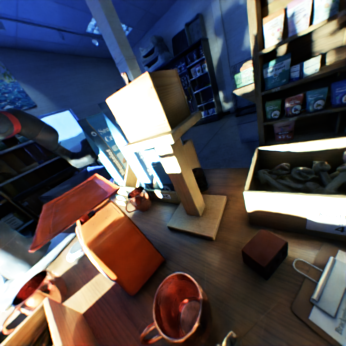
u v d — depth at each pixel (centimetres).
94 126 69.6
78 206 28.8
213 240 38.5
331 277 24.0
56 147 75.9
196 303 28.5
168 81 26.8
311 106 136.6
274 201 30.2
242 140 248.2
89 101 455.4
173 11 367.4
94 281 42.2
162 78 25.3
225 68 378.2
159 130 27.7
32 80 354.1
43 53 368.8
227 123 369.6
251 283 27.9
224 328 24.3
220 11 320.3
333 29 124.7
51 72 381.8
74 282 44.7
